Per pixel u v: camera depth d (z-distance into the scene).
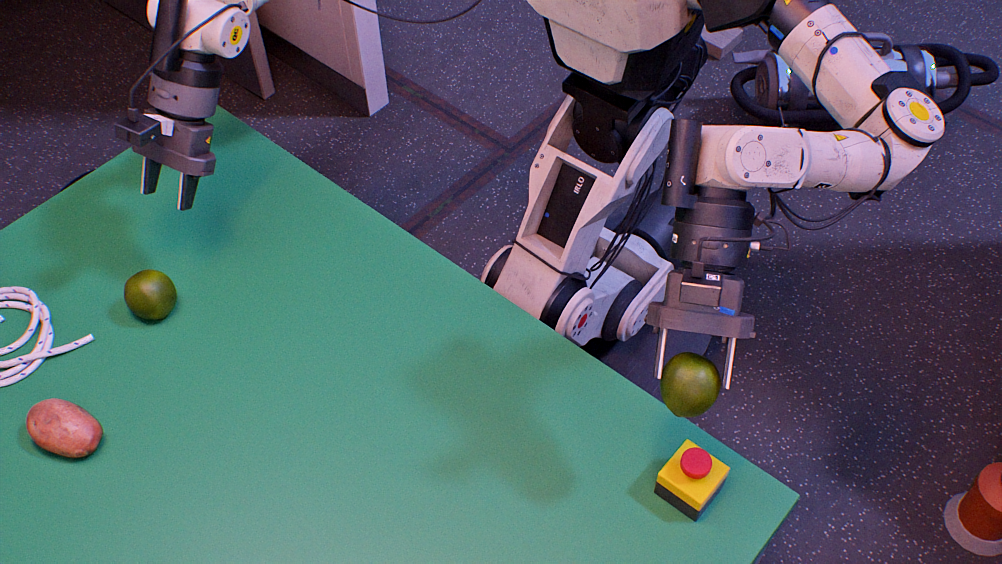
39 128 2.835
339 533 1.291
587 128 1.685
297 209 1.636
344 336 1.482
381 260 1.573
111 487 1.326
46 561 1.262
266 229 1.609
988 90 3.005
